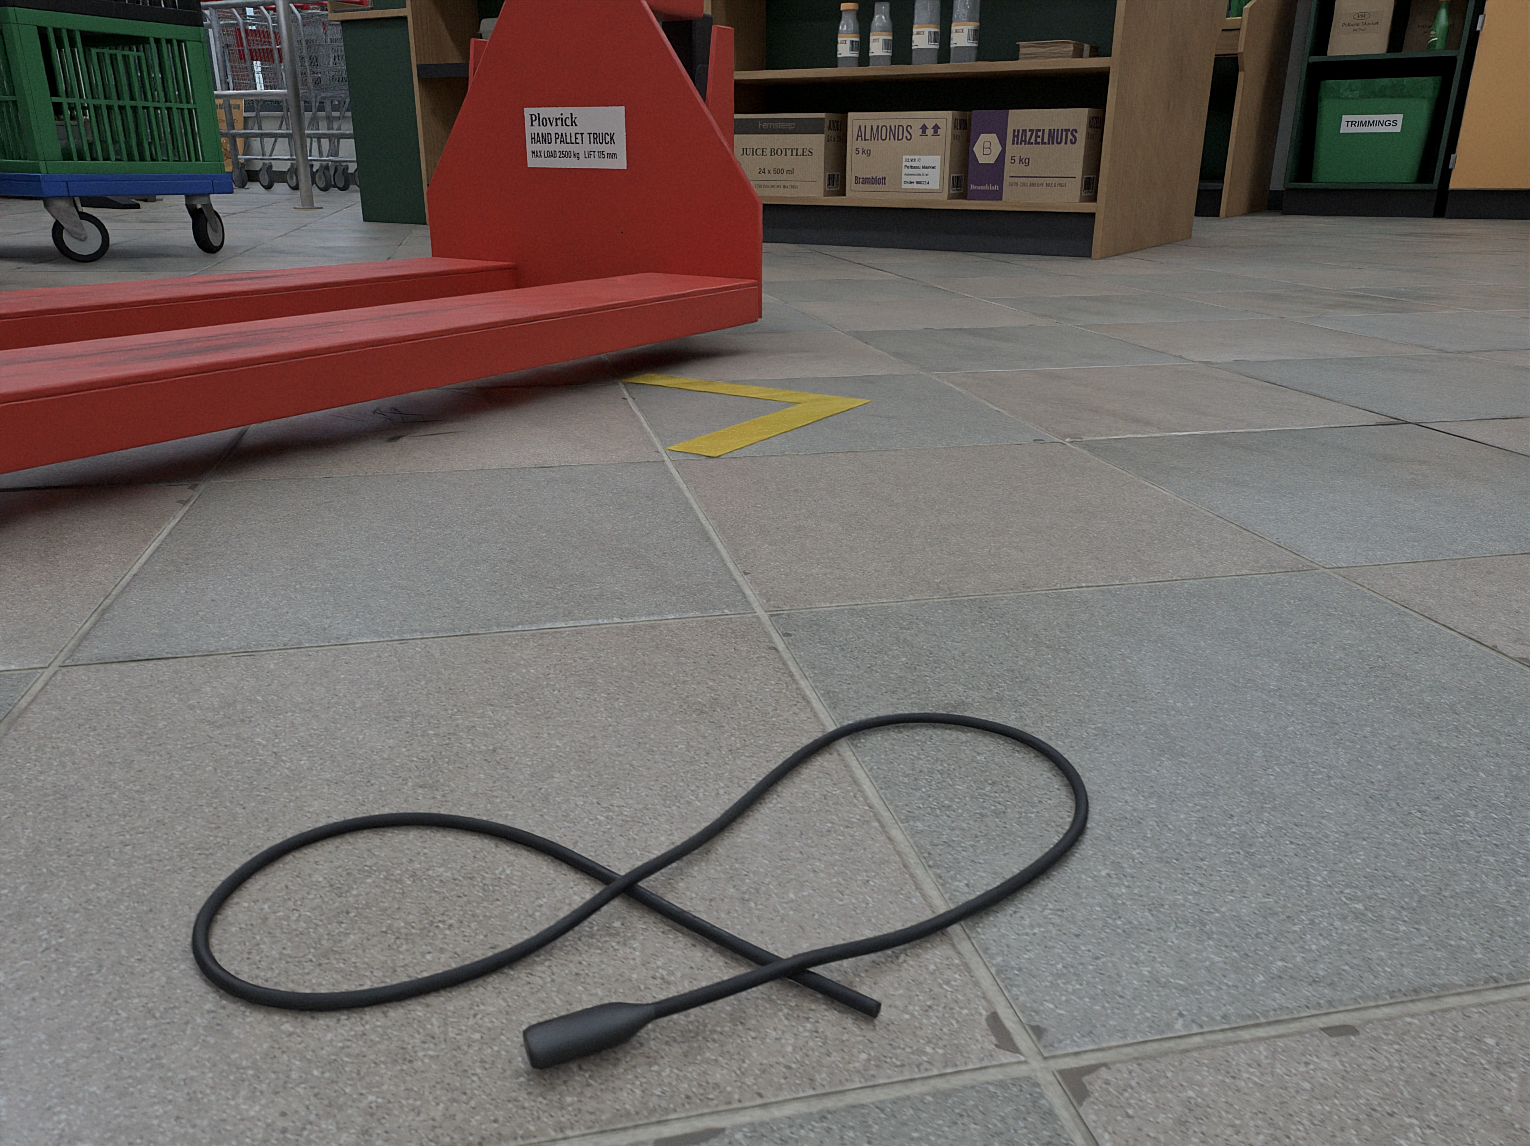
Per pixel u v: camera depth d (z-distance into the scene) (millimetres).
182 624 597
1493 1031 326
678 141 1401
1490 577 675
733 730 490
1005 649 572
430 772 456
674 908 366
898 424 1050
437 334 995
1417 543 733
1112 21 2818
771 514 785
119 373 780
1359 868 399
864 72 2887
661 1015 319
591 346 1164
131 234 3248
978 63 2738
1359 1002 337
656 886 386
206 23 7664
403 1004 333
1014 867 397
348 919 369
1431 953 357
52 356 840
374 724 494
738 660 558
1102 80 2865
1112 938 362
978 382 1245
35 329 1090
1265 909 377
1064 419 1072
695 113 1379
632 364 1341
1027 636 588
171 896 381
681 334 1286
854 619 608
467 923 367
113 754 469
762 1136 289
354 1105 298
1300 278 2295
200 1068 310
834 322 1686
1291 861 402
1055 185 2736
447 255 1647
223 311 1241
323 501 807
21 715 502
